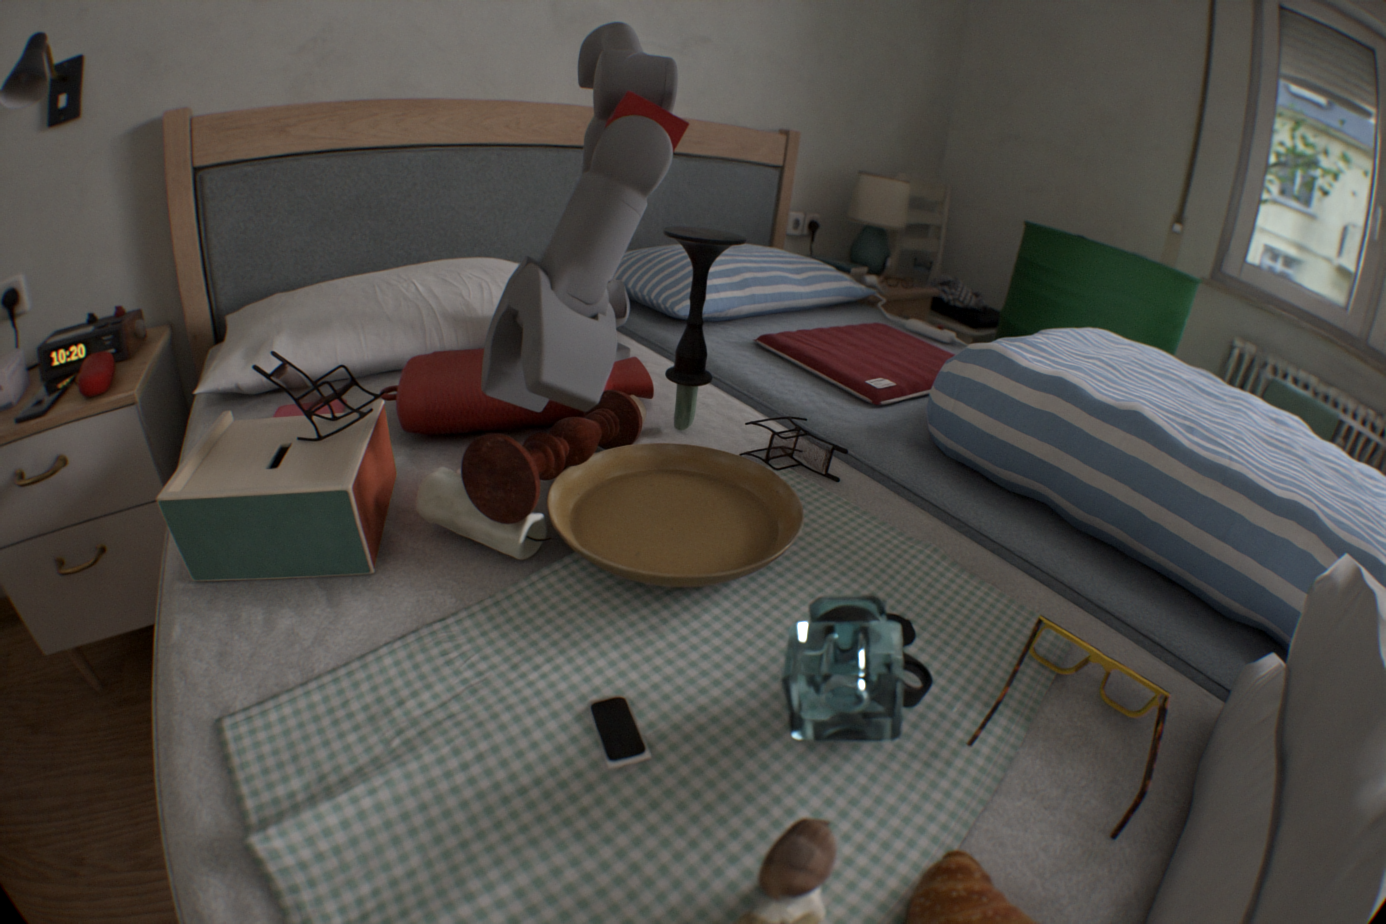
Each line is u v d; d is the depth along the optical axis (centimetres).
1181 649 43.4
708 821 28.7
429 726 31.5
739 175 152.7
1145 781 27.2
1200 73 127.4
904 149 203.5
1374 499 44.2
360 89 88.8
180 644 31.5
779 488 57.0
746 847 27.4
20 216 49.6
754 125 154.6
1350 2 55.2
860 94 174.9
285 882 19.9
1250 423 59.4
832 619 34.5
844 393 89.4
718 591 46.6
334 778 26.5
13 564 46.7
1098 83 160.7
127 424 58.3
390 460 52.8
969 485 67.4
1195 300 157.3
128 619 66.0
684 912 23.7
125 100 57.6
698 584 42.6
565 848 26.0
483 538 45.9
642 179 44.4
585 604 43.5
